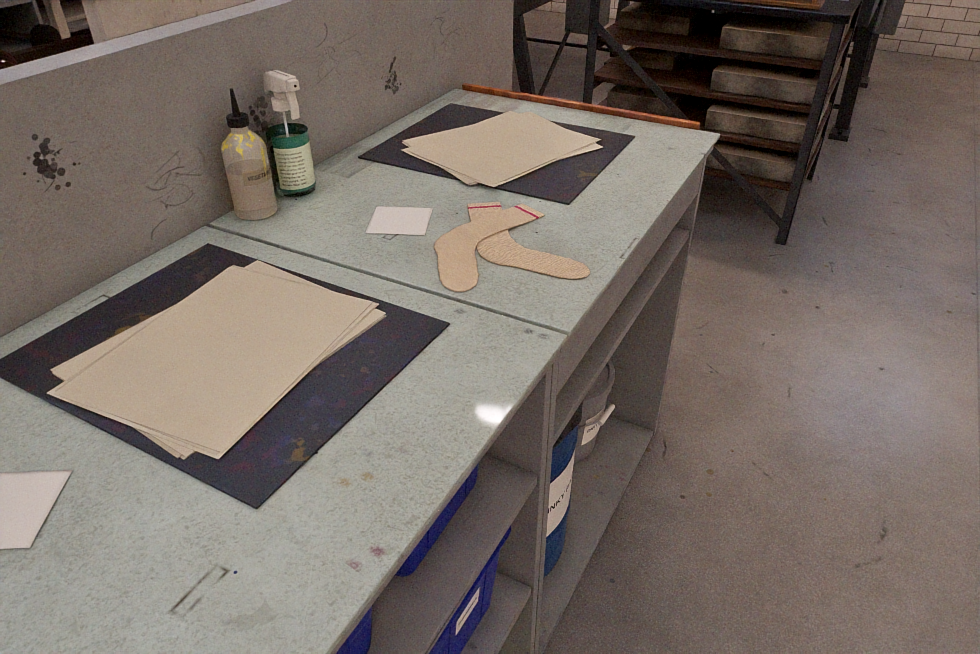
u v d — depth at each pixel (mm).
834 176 3566
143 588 655
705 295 2696
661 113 3120
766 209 2956
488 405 855
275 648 608
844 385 2275
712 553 1763
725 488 1931
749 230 3111
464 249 1150
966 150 3835
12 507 728
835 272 2829
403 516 721
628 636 1586
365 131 1550
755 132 2912
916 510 1870
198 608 639
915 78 4857
